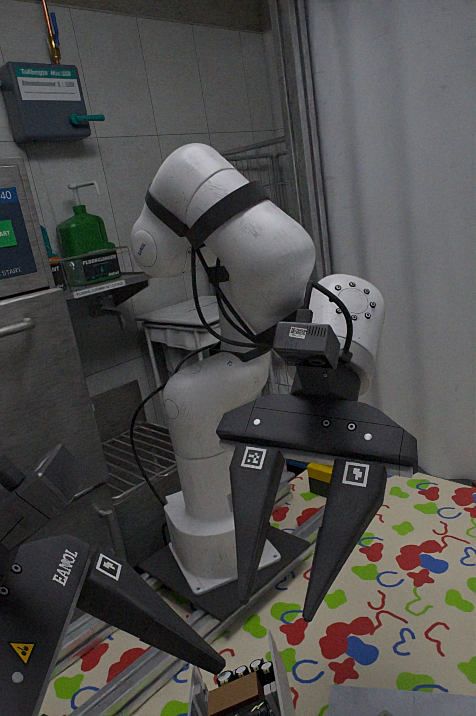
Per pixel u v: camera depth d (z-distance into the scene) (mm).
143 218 604
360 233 915
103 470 1514
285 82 864
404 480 946
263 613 696
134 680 590
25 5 1853
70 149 2019
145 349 2352
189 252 613
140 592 382
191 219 549
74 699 614
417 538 792
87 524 1524
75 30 1987
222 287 729
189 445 678
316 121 905
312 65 876
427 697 549
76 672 651
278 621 680
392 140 829
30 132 1805
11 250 1317
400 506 874
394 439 415
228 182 532
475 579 697
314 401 455
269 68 2693
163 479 1857
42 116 1828
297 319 420
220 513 707
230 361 714
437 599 674
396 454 408
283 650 635
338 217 931
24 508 269
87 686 629
